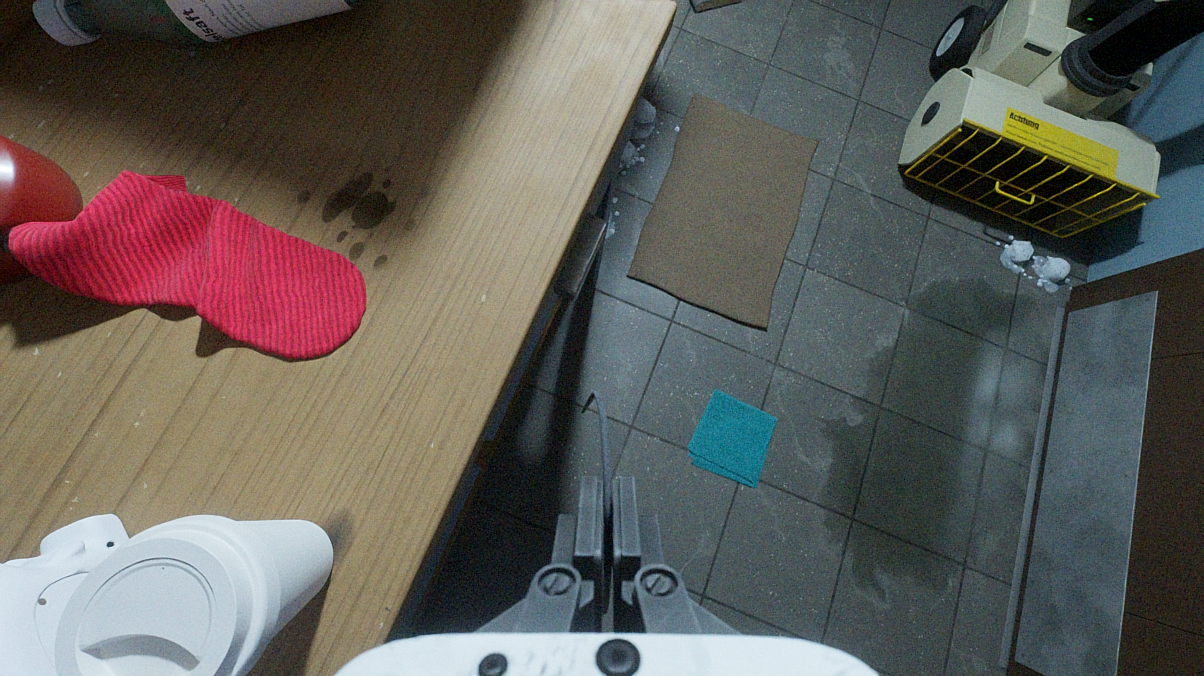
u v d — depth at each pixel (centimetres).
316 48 44.6
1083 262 144.3
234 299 38.0
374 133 43.1
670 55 149.9
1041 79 128.3
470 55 45.7
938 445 127.8
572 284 49.0
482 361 39.2
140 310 38.0
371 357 38.5
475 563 112.5
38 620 26.5
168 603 22.9
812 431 126.0
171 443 35.9
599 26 47.6
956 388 131.9
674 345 128.4
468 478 46.7
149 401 36.5
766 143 144.5
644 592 11.7
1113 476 109.4
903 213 143.3
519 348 39.9
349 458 36.7
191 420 36.4
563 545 14.1
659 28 48.2
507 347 39.6
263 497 35.6
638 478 119.8
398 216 41.5
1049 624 109.9
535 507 116.4
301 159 42.0
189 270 38.2
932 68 153.6
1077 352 129.4
